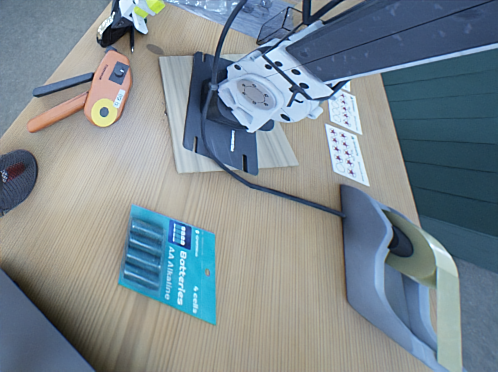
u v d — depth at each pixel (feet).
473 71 2.345
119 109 0.928
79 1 5.537
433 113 2.492
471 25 0.235
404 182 0.893
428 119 2.510
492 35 0.226
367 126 1.030
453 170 2.151
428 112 2.538
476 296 2.556
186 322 0.656
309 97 0.455
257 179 0.888
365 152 0.960
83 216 0.804
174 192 0.855
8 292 0.628
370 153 0.958
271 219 0.810
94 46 1.284
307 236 0.783
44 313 0.661
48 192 0.846
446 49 0.259
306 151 0.957
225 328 0.651
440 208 2.117
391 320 0.586
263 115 0.628
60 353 0.562
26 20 5.095
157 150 0.946
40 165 0.902
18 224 0.786
